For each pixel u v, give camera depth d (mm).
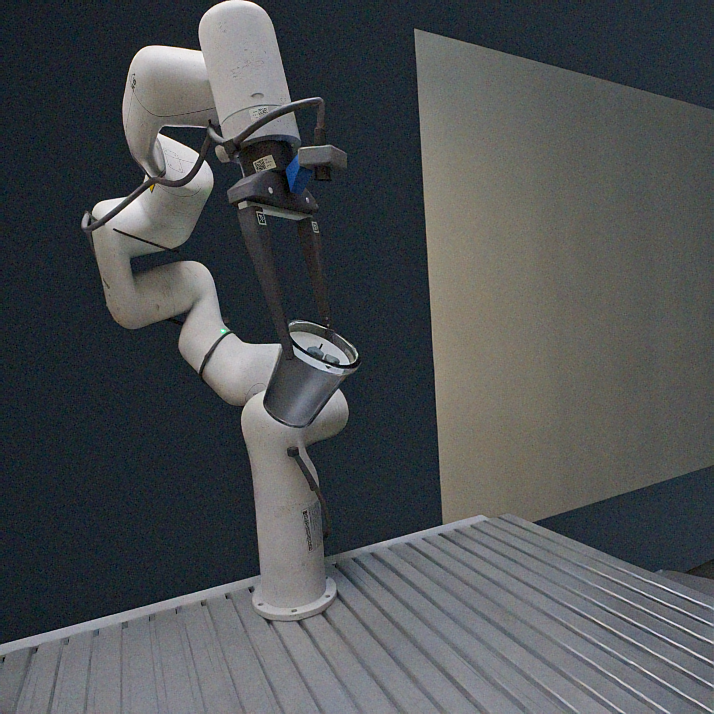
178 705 521
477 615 652
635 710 474
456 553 838
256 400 676
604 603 659
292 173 476
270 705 513
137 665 592
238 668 576
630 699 489
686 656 545
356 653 598
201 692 541
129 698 553
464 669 549
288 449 660
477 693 511
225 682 554
